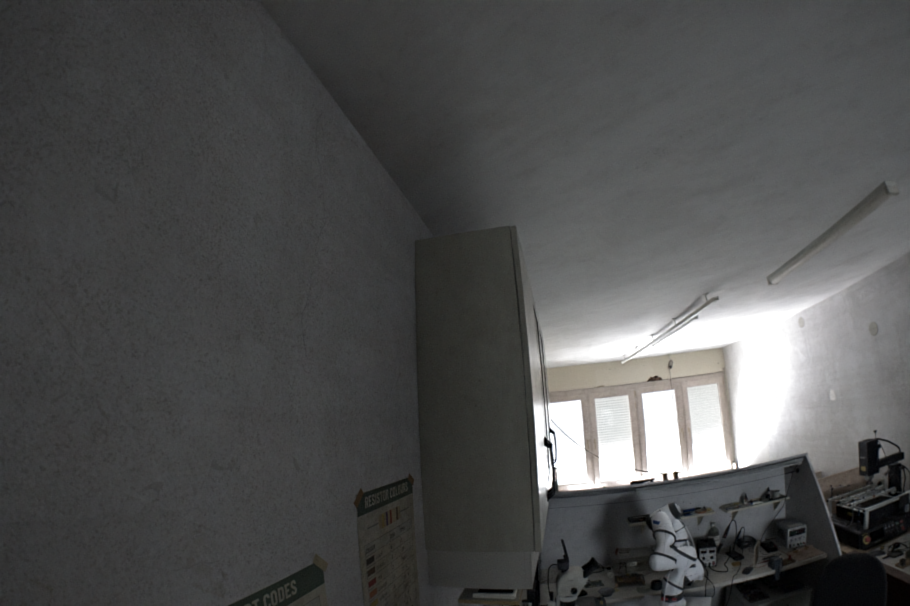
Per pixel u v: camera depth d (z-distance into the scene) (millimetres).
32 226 196
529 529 931
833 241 1366
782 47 545
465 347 1102
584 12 563
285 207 587
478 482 996
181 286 375
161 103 331
